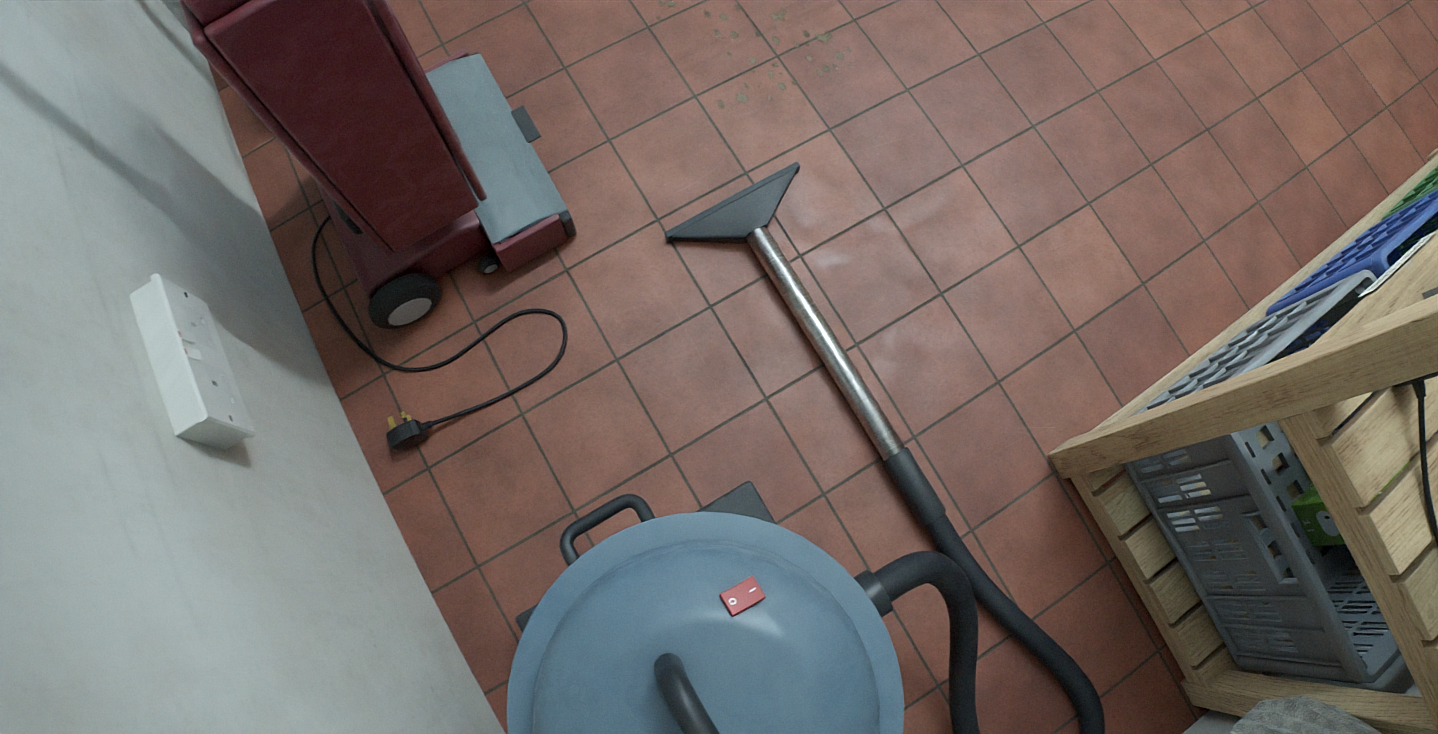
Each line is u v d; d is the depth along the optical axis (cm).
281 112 66.3
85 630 38.8
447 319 114.5
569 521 108.2
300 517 77.8
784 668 60.9
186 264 79.8
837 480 110.4
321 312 114.3
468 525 107.7
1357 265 89.3
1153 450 86.3
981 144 123.2
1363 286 85.9
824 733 59.8
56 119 62.4
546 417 111.5
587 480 109.6
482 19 126.7
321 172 77.2
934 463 111.2
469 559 106.6
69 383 48.9
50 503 41.2
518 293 115.6
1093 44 128.7
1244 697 89.3
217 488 63.7
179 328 63.5
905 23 128.2
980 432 112.3
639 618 62.2
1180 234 120.6
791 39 126.8
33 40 62.9
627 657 60.8
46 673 34.0
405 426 105.8
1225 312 117.7
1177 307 117.6
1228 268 119.5
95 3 82.7
